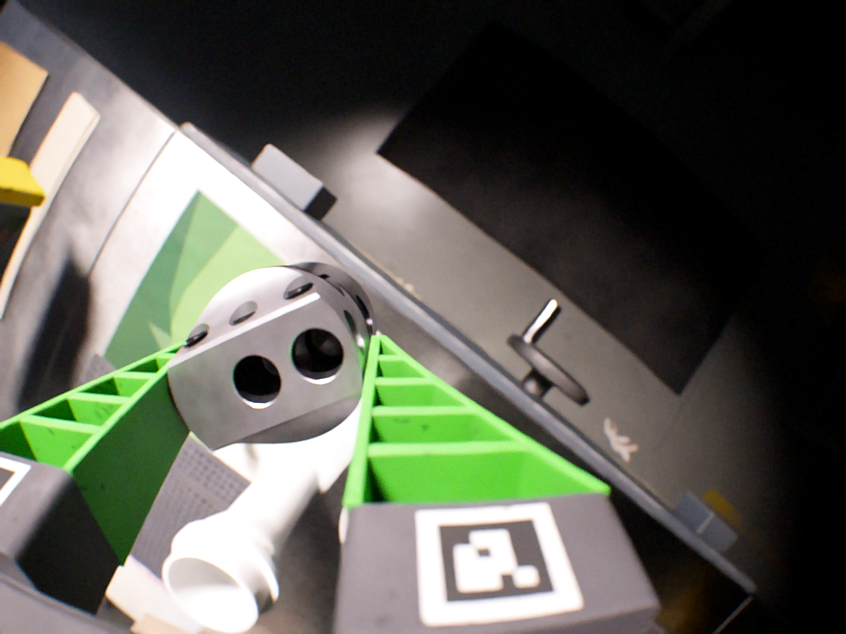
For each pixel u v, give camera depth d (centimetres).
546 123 120.0
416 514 5.8
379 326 35.7
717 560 37.4
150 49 120.8
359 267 35.7
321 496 37.2
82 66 34.1
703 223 120.8
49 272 36.3
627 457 127.8
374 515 5.7
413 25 118.7
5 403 38.1
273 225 35.2
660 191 120.6
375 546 5.2
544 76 118.5
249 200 35.1
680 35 97.3
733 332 124.1
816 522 129.8
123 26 119.8
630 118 118.7
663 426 127.6
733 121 117.3
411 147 122.0
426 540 5.3
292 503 29.9
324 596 38.3
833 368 123.6
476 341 127.0
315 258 35.4
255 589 19.7
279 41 120.1
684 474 128.9
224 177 35.0
